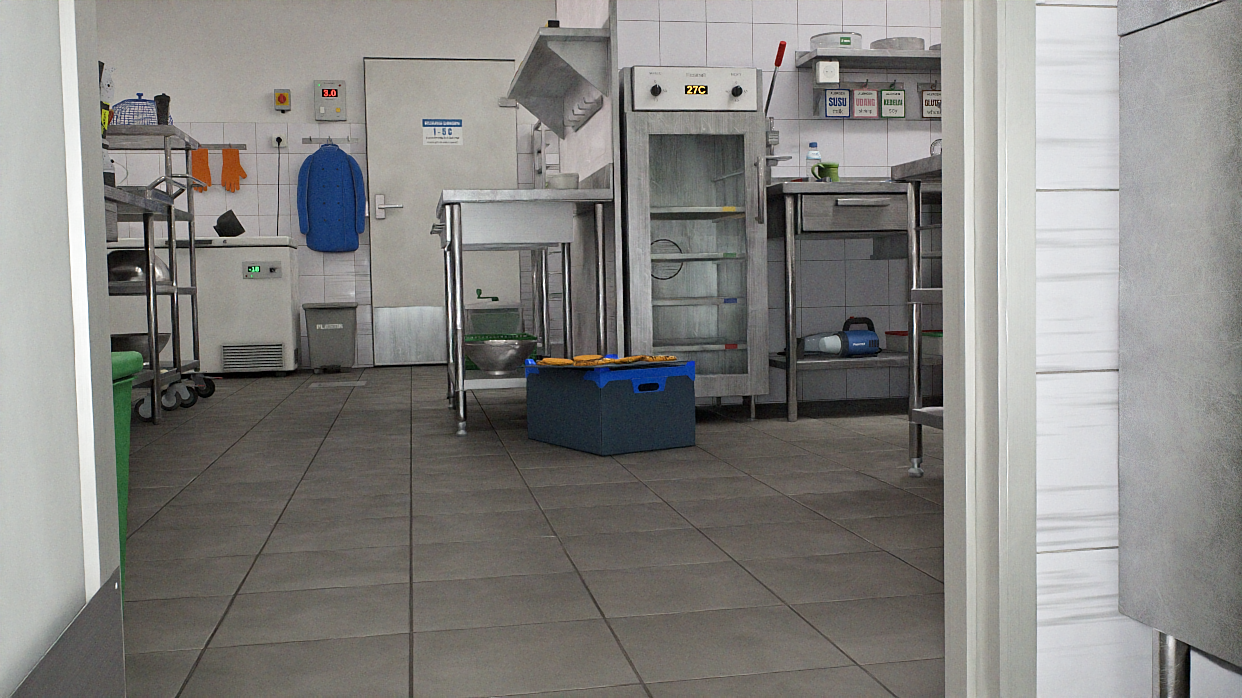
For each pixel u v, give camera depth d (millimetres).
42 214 891
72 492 956
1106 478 1270
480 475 3158
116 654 1044
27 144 855
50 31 934
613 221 4035
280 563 2189
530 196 3949
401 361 7554
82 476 987
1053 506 1260
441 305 7586
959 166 1282
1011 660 1253
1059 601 1267
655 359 3550
